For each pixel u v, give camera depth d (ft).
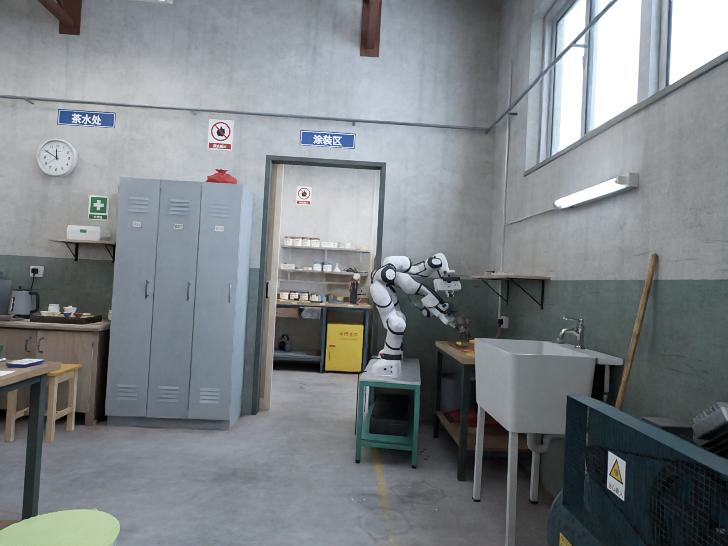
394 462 9.743
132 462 9.045
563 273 8.564
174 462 9.150
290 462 9.454
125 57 12.597
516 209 11.097
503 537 7.018
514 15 11.965
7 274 12.349
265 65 12.765
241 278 11.673
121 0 12.621
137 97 12.591
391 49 12.933
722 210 5.025
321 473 8.995
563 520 4.768
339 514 7.451
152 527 6.787
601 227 7.377
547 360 6.540
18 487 7.789
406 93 12.929
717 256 5.059
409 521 7.346
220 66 12.709
